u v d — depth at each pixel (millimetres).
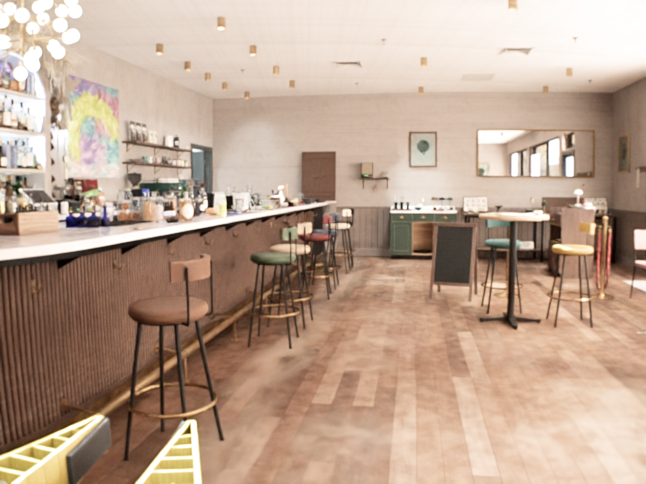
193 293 4233
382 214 10397
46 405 2441
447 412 3058
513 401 3188
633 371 3612
